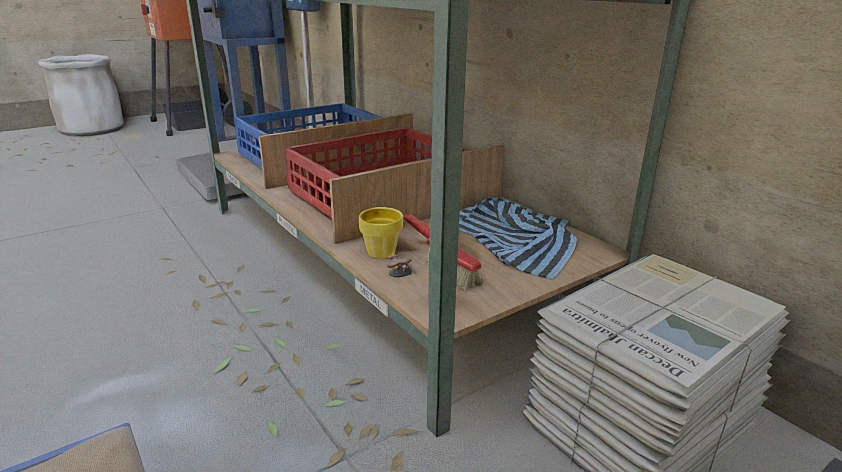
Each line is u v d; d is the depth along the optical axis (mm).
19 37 3036
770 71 1018
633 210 1293
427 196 1475
